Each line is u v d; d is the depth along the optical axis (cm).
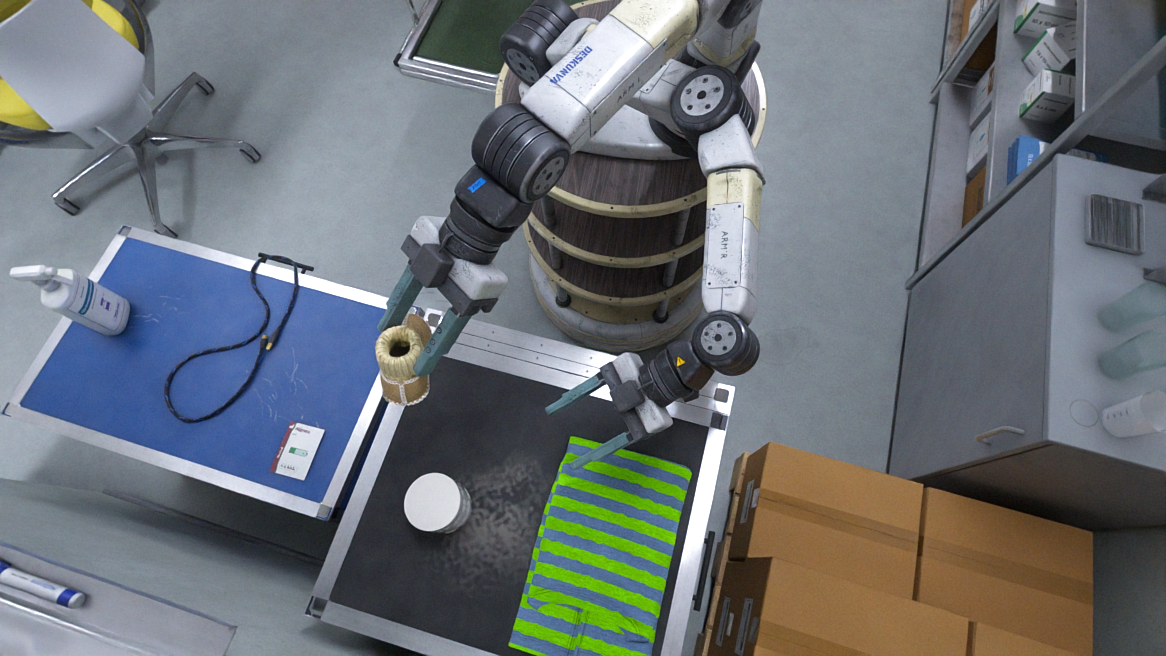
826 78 247.6
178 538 149.7
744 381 202.7
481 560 96.9
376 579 96.2
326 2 266.6
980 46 224.1
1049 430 115.9
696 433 103.7
